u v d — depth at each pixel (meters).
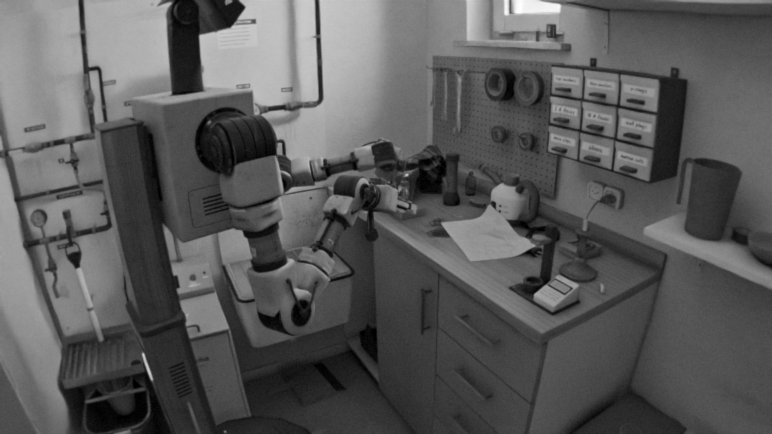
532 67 1.442
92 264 1.536
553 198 1.510
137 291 0.868
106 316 1.615
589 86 1.115
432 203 1.713
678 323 1.133
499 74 1.495
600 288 1.076
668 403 1.179
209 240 1.772
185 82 0.857
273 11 1.603
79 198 1.448
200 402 1.003
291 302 0.845
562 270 1.168
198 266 1.639
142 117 0.864
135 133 0.784
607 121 1.089
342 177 1.031
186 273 1.610
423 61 1.999
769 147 0.829
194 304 1.543
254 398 1.932
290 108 1.683
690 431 1.054
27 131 1.281
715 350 1.026
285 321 0.837
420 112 2.073
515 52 1.523
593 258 1.248
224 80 1.598
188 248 1.737
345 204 0.986
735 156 0.913
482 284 1.137
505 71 1.487
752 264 0.763
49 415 1.172
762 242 0.809
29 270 1.342
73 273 1.504
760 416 0.909
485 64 1.643
